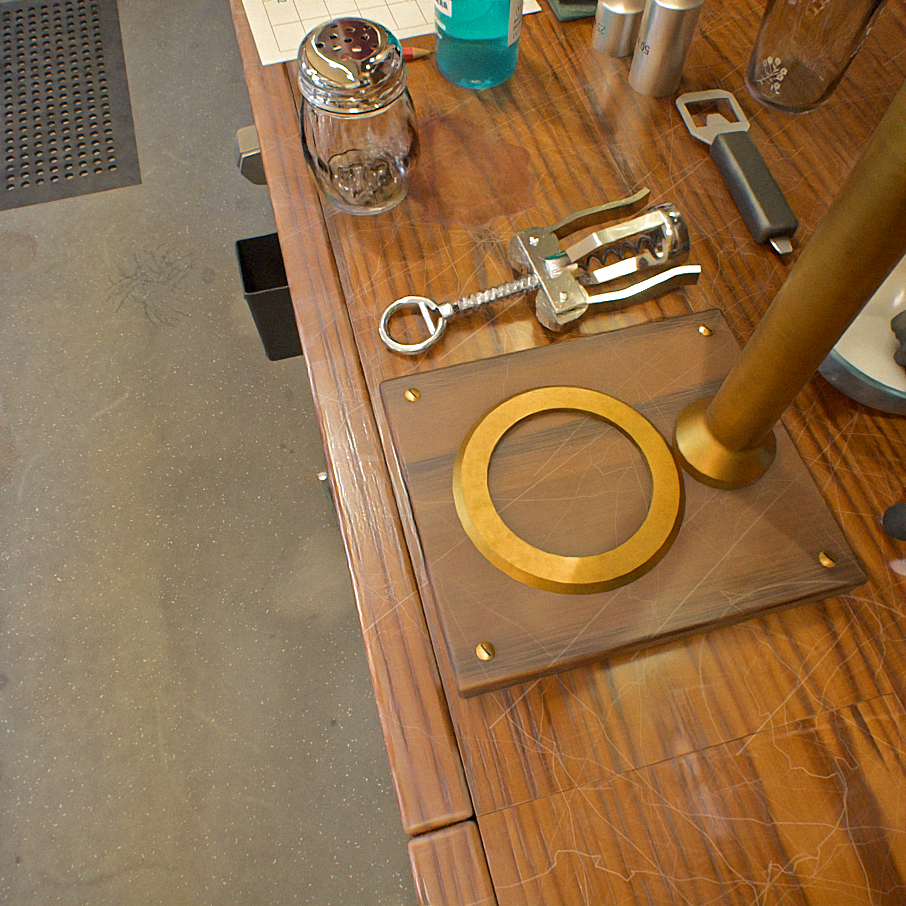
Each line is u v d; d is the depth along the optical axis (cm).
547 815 29.8
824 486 36.8
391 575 34.5
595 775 30.5
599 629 31.6
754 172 45.0
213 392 159.1
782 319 26.4
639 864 29.0
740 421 31.5
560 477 34.9
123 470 150.2
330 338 40.9
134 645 133.6
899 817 29.9
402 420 36.4
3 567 140.3
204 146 195.0
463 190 46.3
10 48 212.8
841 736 31.3
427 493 34.5
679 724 31.5
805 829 29.6
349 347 40.6
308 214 45.3
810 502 34.4
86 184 187.4
